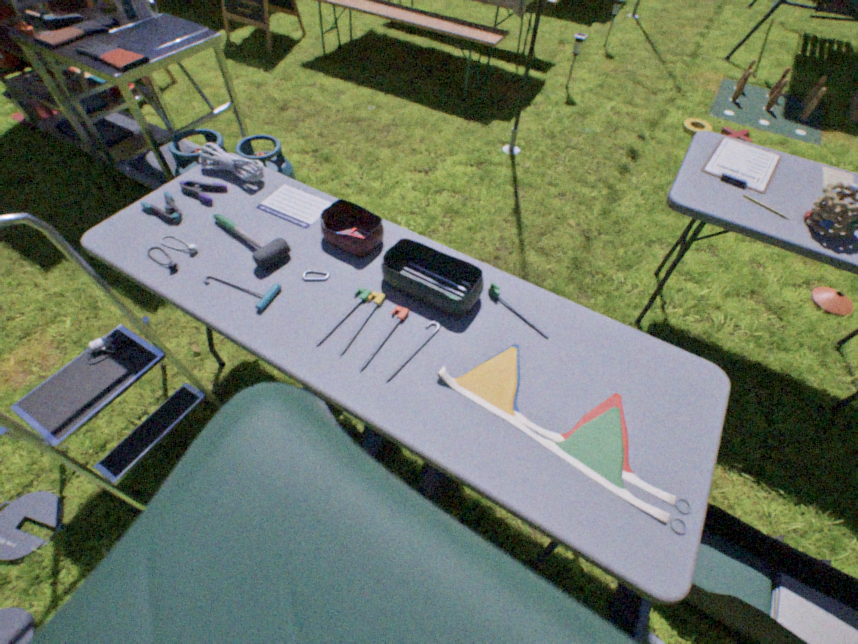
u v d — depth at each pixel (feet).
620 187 9.198
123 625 1.076
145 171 8.068
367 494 1.286
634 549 2.757
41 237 7.666
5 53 8.879
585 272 7.593
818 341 6.822
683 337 6.741
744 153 5.628
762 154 5.627
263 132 10.046
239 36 13.173
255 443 1.325
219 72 11.814
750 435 5.856
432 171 9.333
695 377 3.550
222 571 1.148
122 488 5.190
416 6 15.344
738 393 6.139
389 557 1.191
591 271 7.651
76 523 4.910
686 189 5.130
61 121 9.074
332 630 1.104
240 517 1.210
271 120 10.406
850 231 4.553
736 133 10.255
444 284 4.066
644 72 12.563
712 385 3.509
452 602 1.140
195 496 1.238
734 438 5.822
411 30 13.972
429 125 10.486
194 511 1.217
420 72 12.190
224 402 5.901
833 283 7.566
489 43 9.953
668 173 9.571
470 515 5.092
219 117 10.415
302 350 3.591
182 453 5.403
